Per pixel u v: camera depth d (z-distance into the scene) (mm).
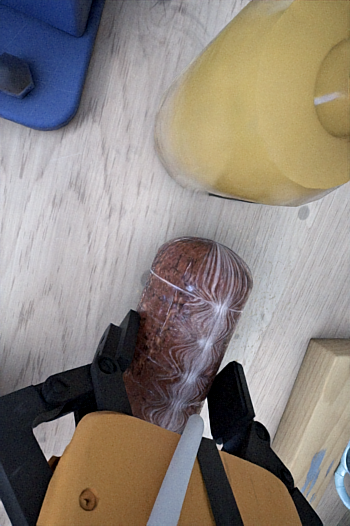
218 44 92
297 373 279
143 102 163
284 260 230
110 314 200
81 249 180
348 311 273
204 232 201
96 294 192
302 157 91
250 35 82
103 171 169
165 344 152
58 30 130
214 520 86
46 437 217
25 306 181
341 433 281
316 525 127
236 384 165
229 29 88
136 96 161
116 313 201
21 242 168
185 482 80
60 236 174
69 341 197
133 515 76
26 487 82
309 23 78
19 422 94
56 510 72
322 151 90
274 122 85
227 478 101
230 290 146
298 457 271
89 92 154
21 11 120
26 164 156
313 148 89
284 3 79
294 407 278
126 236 186
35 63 132
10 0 112
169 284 151
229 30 88
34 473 86
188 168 138
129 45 152
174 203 188
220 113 92
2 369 189
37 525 74
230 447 149
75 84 139
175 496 74
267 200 110
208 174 122
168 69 162
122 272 193
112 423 97
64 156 160
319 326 267
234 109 89
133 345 142
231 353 245
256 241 216
